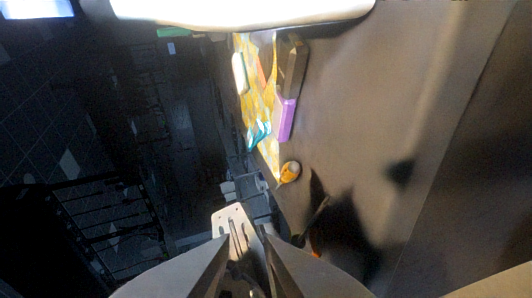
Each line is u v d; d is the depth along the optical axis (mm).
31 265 2762
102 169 7106
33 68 5064
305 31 348
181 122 15277
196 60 13728
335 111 320
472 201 321
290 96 398
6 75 4300
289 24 214
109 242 6502
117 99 6030
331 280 79
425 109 200
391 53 215
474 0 158
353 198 325
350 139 302
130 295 67
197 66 13906
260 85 617
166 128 6641
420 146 218
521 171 318
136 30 12169
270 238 126
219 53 1140
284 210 663
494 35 178
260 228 304
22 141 4258
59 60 6168
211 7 181
